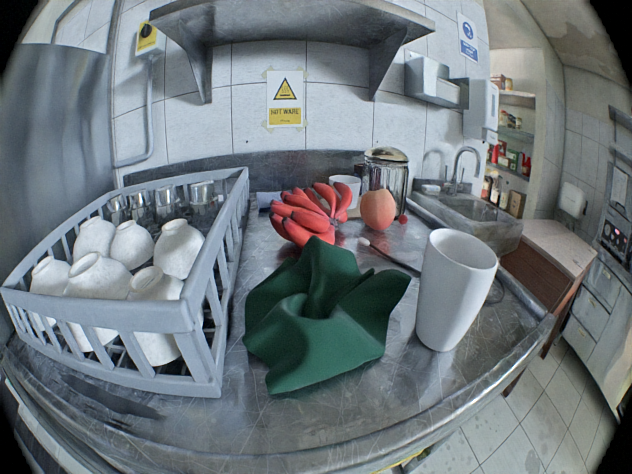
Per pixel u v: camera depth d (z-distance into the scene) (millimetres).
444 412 130
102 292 174
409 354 206
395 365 197
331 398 171
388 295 258
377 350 202
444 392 161
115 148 543
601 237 492
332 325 188
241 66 567
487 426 682
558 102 801
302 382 171
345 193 438
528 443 459
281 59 584
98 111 395
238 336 228
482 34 597
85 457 155
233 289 289
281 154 690
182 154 630
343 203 430
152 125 543
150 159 603
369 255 383
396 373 189
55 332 134
